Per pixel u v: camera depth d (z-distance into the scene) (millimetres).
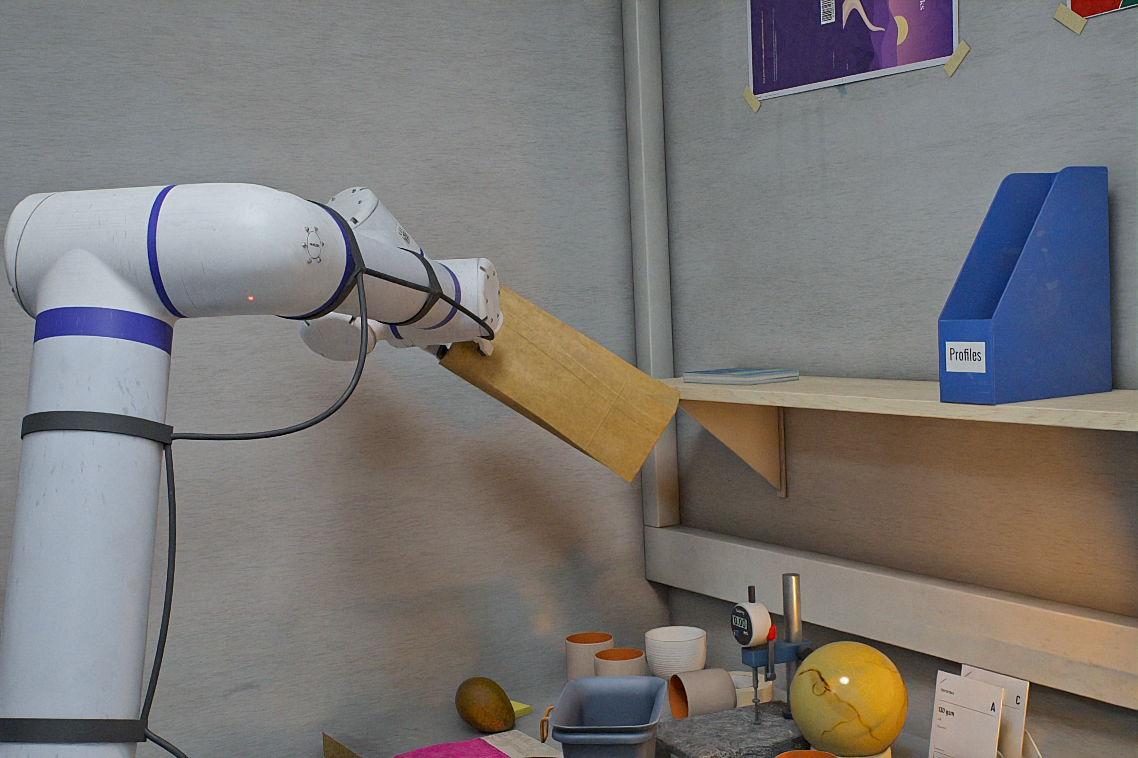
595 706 1879
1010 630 1880
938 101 1987
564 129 2493
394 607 2355
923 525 2070
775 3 2262
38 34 2041
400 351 2345
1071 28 1789
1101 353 1727
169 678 2167
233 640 2216
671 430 2571
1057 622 1814
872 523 2160
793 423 2300
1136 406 1546
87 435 1216
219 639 2204
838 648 1833
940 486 2036
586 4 2508
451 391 2396
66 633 1177
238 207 1237
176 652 2171
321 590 2288
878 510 2147
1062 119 1812
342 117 2280
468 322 1799
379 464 2332
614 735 1682
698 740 1927
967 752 1764
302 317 1376
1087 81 1777
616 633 2583
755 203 2341
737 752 1883
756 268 2351
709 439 2496
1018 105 1869
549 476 2500
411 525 2366
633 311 2580
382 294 1510
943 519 2036
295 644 2268
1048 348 1679
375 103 2309
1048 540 1879
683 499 2576
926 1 1990
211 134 2173
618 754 1693
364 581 2326
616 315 2561
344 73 2280
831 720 1787
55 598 1183
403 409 2351
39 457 1217
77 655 1176
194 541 2179
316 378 2272
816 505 2267
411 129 2343
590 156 2522
